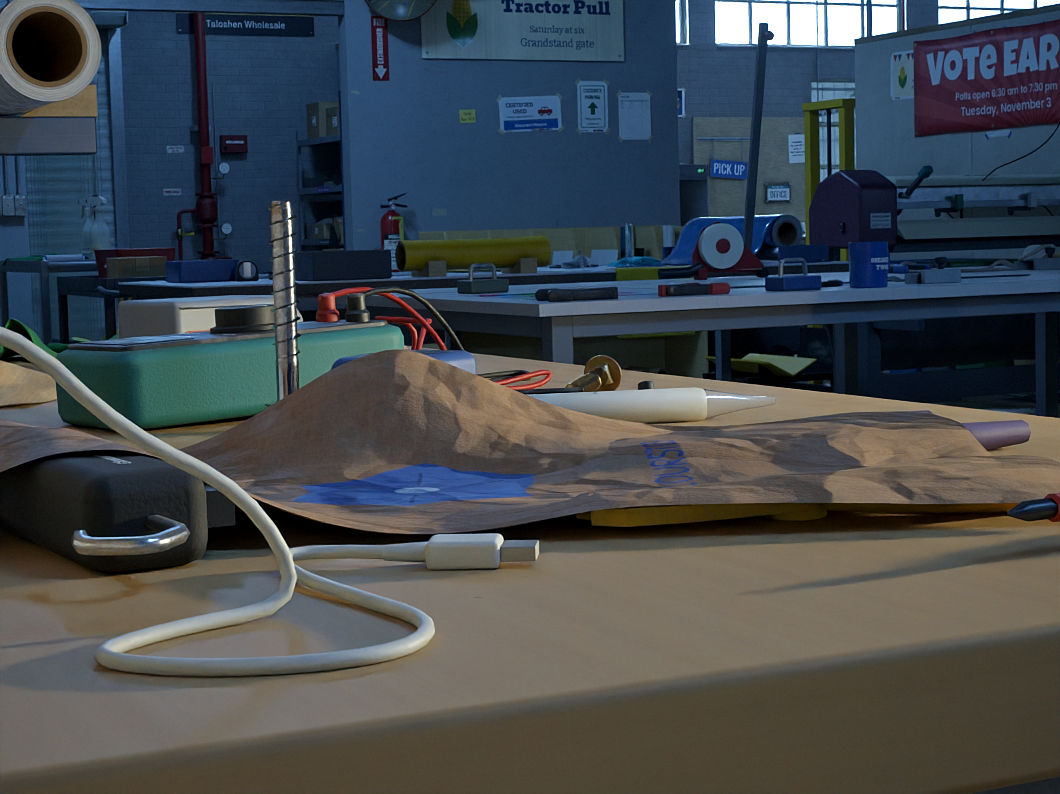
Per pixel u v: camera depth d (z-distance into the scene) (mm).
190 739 374
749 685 421
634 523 607
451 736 391
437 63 11020
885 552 565
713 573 538
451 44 11036
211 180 16218
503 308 3761
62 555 586
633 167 11613
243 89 16289
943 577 523
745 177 18402
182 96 16066
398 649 439
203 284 5925
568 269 6706
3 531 653
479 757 394
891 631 456
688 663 428
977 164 11669
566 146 11409
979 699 449
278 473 766
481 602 505
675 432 820
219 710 397
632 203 11625
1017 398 7312
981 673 449
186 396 979
